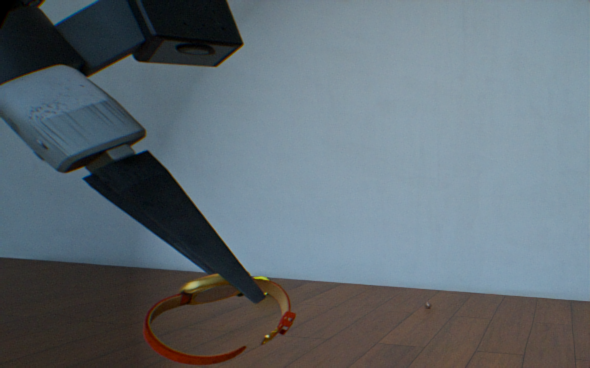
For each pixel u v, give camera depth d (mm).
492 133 1062
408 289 1067
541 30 990
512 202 1113
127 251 1182
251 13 997
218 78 1041
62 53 212
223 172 1109
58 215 1157
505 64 1014
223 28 254
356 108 1052
